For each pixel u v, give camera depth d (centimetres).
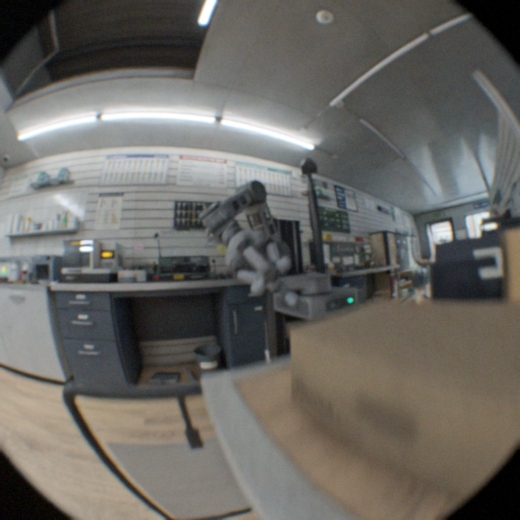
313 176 261.0
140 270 115.6
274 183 226.0
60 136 83.8
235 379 18.5
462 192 240.4
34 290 62.6
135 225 152.5
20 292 53.7
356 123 142.8
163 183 166.3
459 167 159.5
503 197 76.1
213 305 174.4
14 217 70.6
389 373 5.9
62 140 90.3
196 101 114.9
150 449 14.6
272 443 8.5
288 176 237.7
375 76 77.7
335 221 267.5
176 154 175.0
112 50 83.0
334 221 266.4
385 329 10.8
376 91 93.6
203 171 187.2
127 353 102.1
